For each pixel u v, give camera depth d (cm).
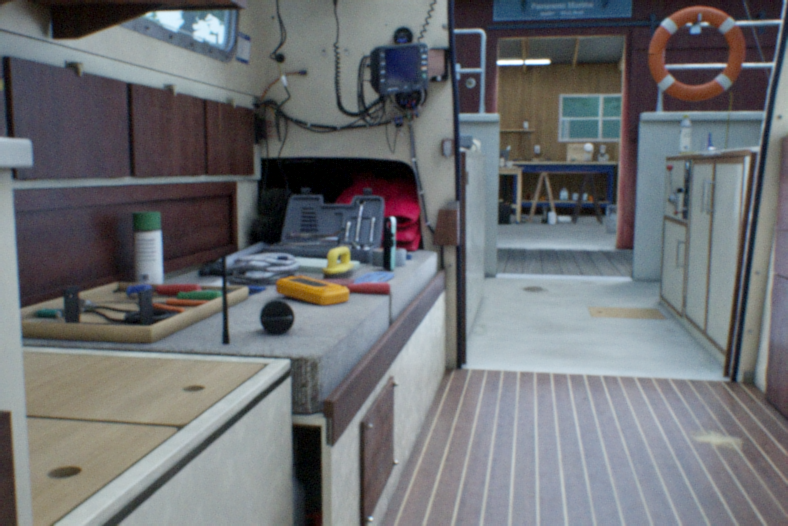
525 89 1325.3
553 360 317.0
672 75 725.7
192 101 225.9
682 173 398.5
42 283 160.4
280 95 279.5
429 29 263.0
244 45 265.1
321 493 177.0
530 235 912.0
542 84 1319.5
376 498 160.2
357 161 422.6
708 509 178.6
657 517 174.4
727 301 302.3
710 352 328.0
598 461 207.7
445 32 262.5
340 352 138.8
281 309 139.2
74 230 171.2
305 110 279.8
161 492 79.6
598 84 1303.8
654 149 529.1
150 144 201.7
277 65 276.0
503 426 235.6
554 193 1338.7
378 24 265.3
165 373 113.8
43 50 159.1
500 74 1329.3
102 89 178.5
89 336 133.8
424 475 197.7
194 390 107.8
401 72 241.3
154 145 203.9
